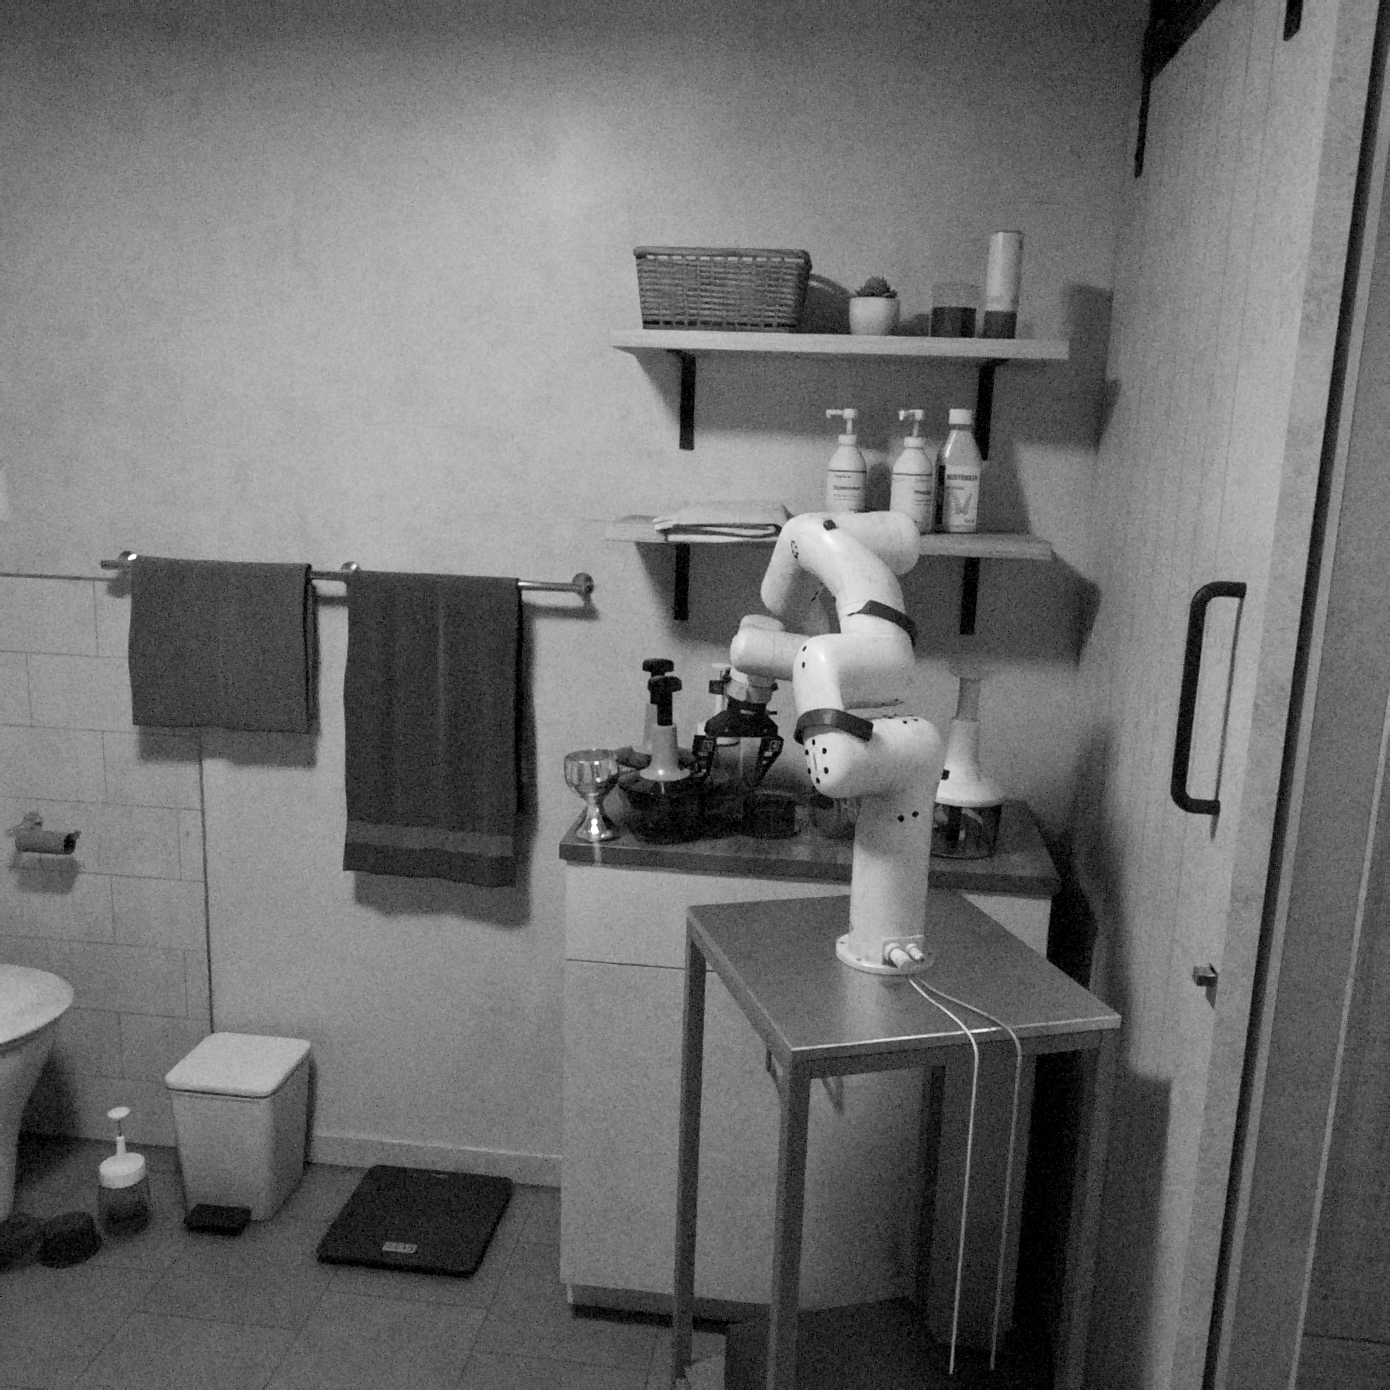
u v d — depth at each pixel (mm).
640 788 2024
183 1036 2681
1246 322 1419
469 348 2338
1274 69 1371
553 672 2437
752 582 2360
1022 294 2210
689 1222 1889
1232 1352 1471
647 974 2079
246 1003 2650
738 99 2203
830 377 2274
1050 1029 1488
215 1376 2088
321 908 2589
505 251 2298
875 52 2164
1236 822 1353
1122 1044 1807
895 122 2181
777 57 2183
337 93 2279
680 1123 1872
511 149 2263
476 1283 2336
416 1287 2320
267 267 2353
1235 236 1480
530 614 2421
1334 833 1344
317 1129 2688
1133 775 1834
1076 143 2155
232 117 2308
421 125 2273
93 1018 2698
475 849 2443
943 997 1539
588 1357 2160
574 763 2024
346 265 2335
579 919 2074
